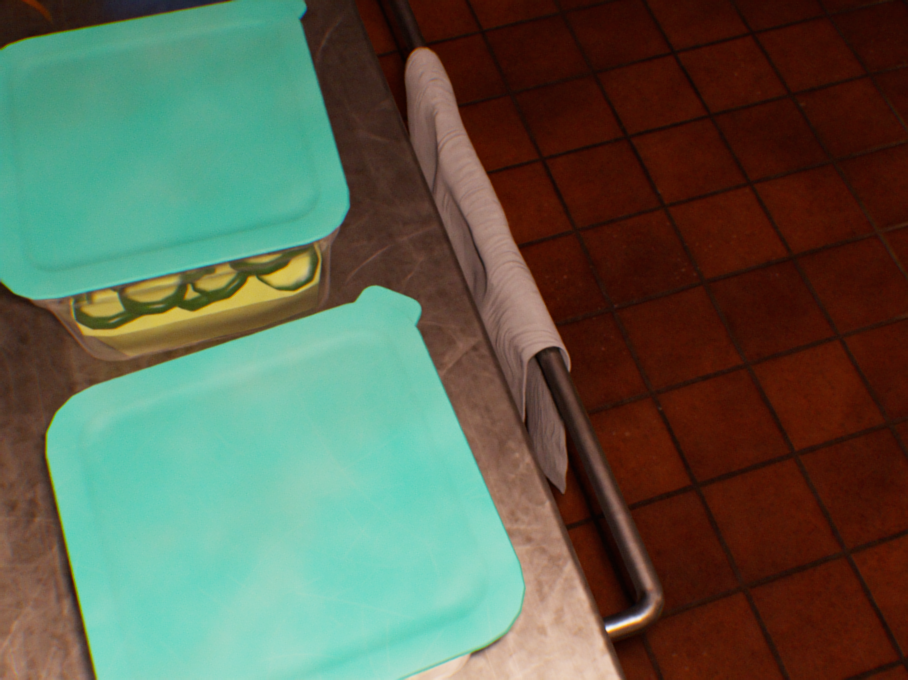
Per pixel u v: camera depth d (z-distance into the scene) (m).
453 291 0.717
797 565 1.579
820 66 2.064
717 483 1.640
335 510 0.527
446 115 0.849
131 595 0.505
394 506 0.528
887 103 2.021
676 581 1.564
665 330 1.772
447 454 0.539
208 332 0.686
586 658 0.600
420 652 0.491
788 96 2.026
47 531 0.632
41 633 0.603
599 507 1.619
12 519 0.635
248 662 0.491
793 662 1.510
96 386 0.555
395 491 0.532
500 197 1.901
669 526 1.605
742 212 1.892
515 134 1.972
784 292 1.811
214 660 0.491
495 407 0.676
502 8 2.129
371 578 0.510
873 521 1.614
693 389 1.719
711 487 1.637
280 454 0.541
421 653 0.491
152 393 0.555
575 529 1.601
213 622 0.499
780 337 1.768
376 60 0.820
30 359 0.688
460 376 0.686
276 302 0.679
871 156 1.958
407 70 0.889
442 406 0.553
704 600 1.551
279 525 0.523
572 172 1.930
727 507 1.621
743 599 1.553
